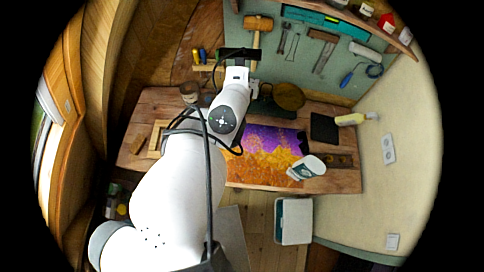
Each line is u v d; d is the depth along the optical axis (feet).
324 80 2.576
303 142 2.751
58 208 0.804
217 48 2.380
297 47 2.073
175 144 0.835
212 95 2.824
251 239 4.719
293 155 2.811
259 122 3.054
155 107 3.192
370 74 2.115
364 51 1.634
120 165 2.723
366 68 2.035
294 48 2.102
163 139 1.016
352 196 2.882
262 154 2.819
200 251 0.524
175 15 1.816
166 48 2.421
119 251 0.433
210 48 2.386
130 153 2.816
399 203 1.551
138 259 0.432
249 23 1.668
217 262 0.478
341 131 3.002
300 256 4.442
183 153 0.693
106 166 5.520
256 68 2.619
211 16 1.832
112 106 3.777
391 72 1.859
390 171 1.912
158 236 0.446
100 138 2.298
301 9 1.444
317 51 2.051
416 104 1.360
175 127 1.089
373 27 1.084
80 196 2.479
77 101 0.898
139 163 2.747
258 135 2.948
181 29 2.061
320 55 2.105
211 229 0.481
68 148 1.015
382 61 1.768
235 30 1.963
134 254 0.444
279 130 2.987
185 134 0.953
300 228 3.938
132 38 1.803
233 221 2.463
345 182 2.618
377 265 2.332
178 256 0.475
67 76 0.599
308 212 4.098
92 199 4.404
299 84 2.812
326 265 4.231
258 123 3.047
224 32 2.011
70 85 0.688
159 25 1.962
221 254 0.537
